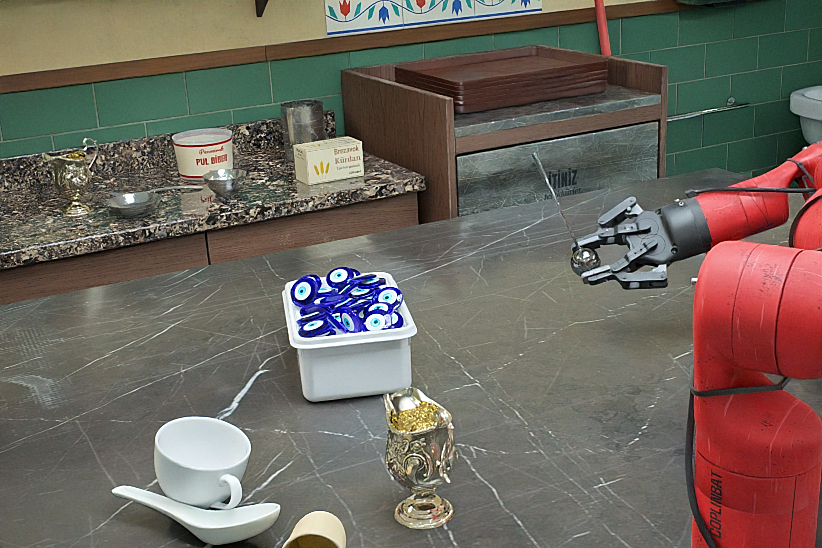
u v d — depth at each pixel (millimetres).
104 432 1329
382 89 2406
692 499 841
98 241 1963
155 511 1151
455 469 1202
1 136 2284
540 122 2285
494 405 1345
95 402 1410
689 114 3049
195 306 1722
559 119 2306
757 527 810
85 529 1125
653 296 1664
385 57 2644
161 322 1665
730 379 810
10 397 1437
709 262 789
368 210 2220
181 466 1091
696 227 1410
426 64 2565
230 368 1490
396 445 1073
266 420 1337
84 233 1976
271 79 2525
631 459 1204
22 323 1690
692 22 3053
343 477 1198
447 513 1112
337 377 1360
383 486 1176
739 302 766
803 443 792
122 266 2012
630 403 1331
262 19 2476
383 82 2396
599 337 1526
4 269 1915
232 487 1089
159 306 1731
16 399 1430
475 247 1931
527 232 1997
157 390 1435
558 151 2329
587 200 2175
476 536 1077
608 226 1480
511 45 2800
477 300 1685
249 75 2497
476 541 1069
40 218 2085
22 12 2237
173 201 2153
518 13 2778
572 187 2372
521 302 1668
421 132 2283
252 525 1037
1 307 1763
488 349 1507
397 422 1111
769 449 788
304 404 1374
